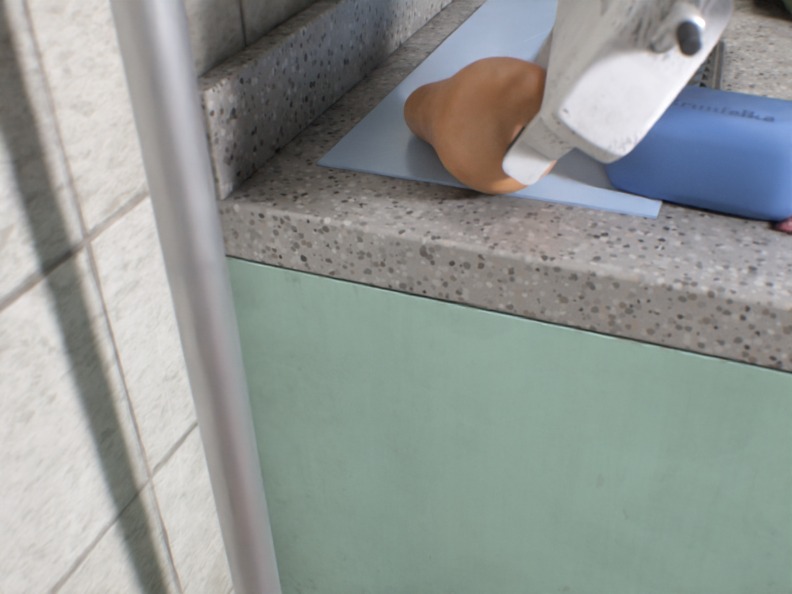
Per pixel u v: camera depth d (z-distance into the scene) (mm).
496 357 445
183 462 507
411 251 430
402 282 443
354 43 572
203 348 342
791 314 369
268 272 476
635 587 495
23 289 363
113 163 401
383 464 523
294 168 490
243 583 422
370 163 487
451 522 527
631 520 469
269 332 501
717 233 417
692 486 440
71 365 400
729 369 396
